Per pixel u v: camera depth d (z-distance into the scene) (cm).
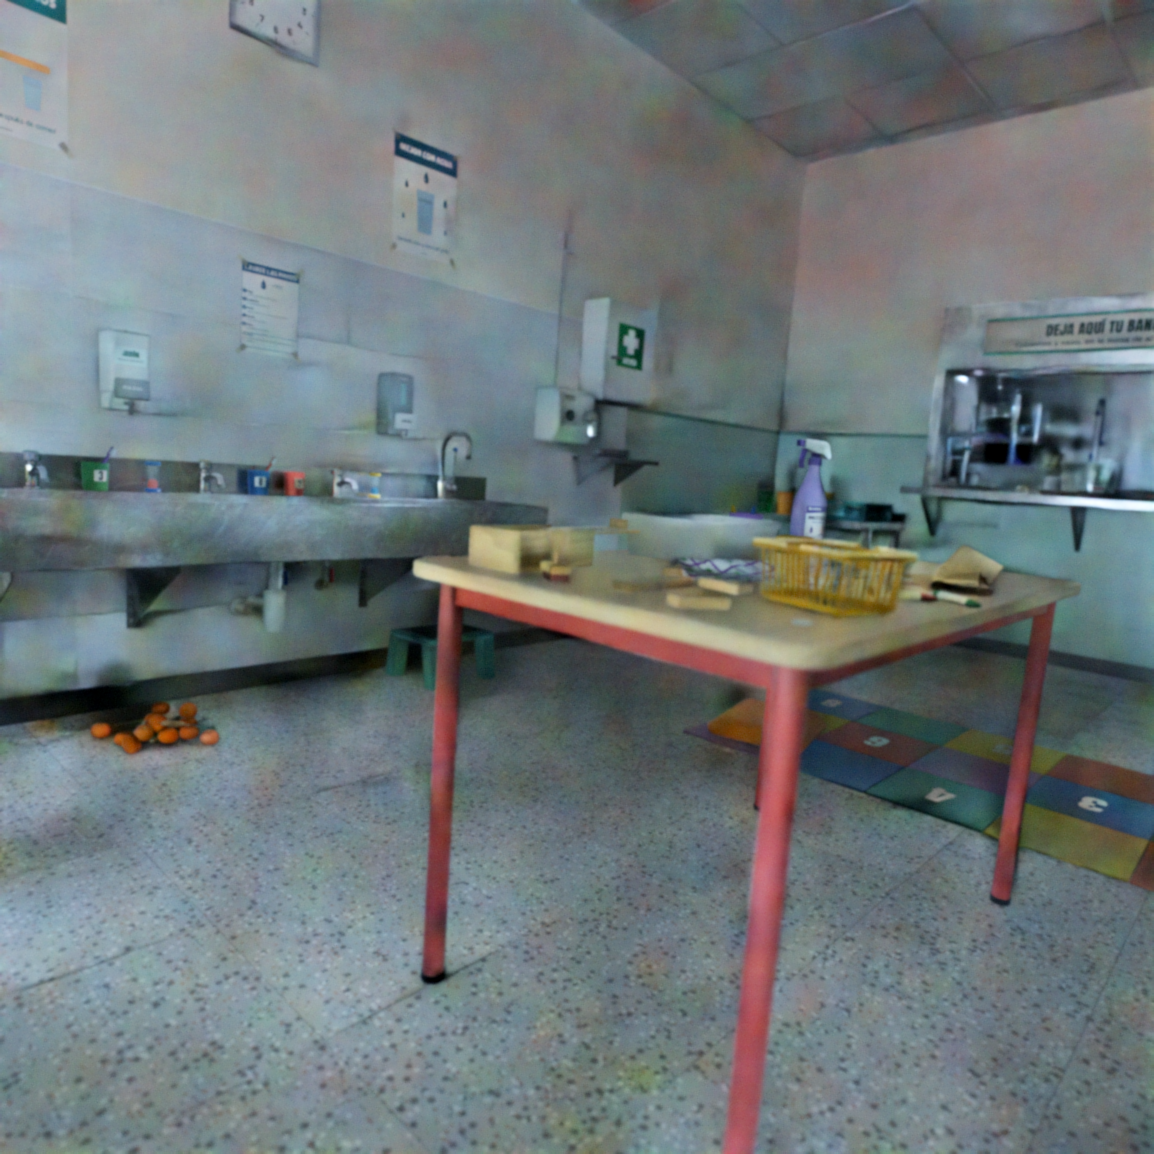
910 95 411.4
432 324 322.0
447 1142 102.0
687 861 181.0
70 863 161.6
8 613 231.0
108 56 228.9
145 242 242.7
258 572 284.0
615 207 388.7
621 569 129.7
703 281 448.6
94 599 246.8
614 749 250.4
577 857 179.2
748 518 173.6
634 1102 110.7
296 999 126.5
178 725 234.3
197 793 197.9
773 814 86.0
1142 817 223.8
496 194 335.6
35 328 225.7
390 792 206.6
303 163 274.3
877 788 231.1
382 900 156.3
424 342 320.5
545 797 210.4
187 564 222.8
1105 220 403.0
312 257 281.5
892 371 480.0
